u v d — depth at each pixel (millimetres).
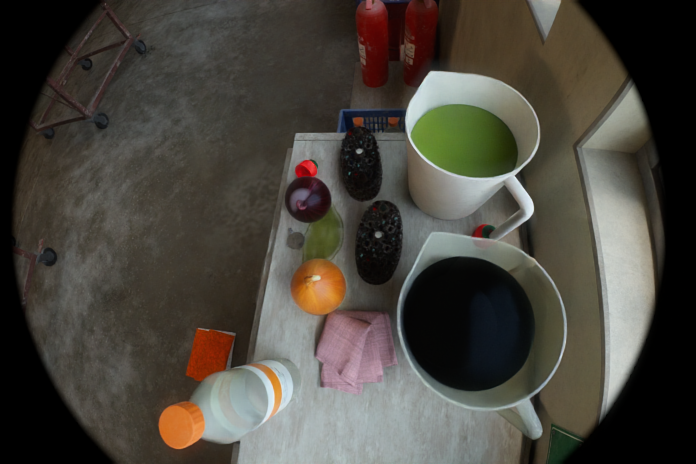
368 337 396
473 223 444
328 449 367
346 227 475
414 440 355
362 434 368
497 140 360
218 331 1305
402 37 1711
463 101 382
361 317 411
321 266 376
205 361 1252
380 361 384
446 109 389
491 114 375
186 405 201
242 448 382
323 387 387
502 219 439
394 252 405
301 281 365
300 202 433
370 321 407
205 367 1243
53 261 1600
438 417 361
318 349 401
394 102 1314
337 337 395
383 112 1071
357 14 1051
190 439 186
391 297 426
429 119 387
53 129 2104
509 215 439
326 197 444
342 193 498
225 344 1266
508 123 361
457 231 444
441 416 361
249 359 446
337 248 465
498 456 330
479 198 353
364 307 427
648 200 273
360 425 372
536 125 307
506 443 334
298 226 490
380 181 485
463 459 337
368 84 1353
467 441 344
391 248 405
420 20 1006
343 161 472
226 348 1258
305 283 351
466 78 349
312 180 442
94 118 1833
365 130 482
